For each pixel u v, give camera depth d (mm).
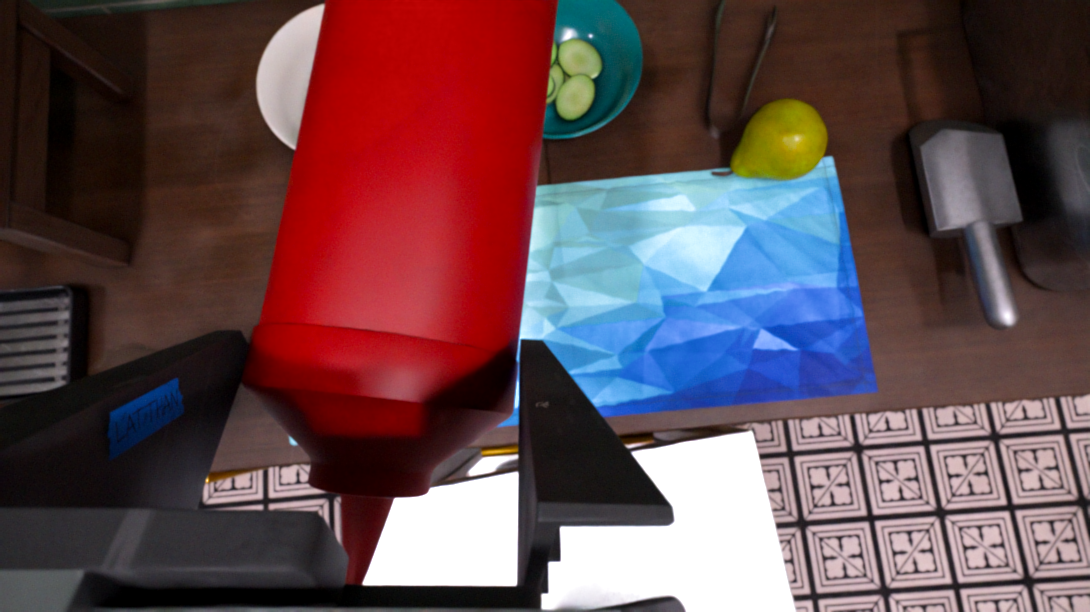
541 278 555
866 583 1336
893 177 561
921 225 553
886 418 1393
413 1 171
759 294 546
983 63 561
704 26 593
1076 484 1357
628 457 99
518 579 134
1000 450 1374
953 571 1335
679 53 589
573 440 104
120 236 576
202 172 584
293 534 74
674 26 594
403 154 161
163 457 135
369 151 161
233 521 74
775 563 522
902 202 557
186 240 573
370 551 173
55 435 103
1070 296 538
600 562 527
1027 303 538
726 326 543
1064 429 1378
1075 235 483
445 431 162
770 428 1397
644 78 586
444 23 170
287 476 1414
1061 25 479
